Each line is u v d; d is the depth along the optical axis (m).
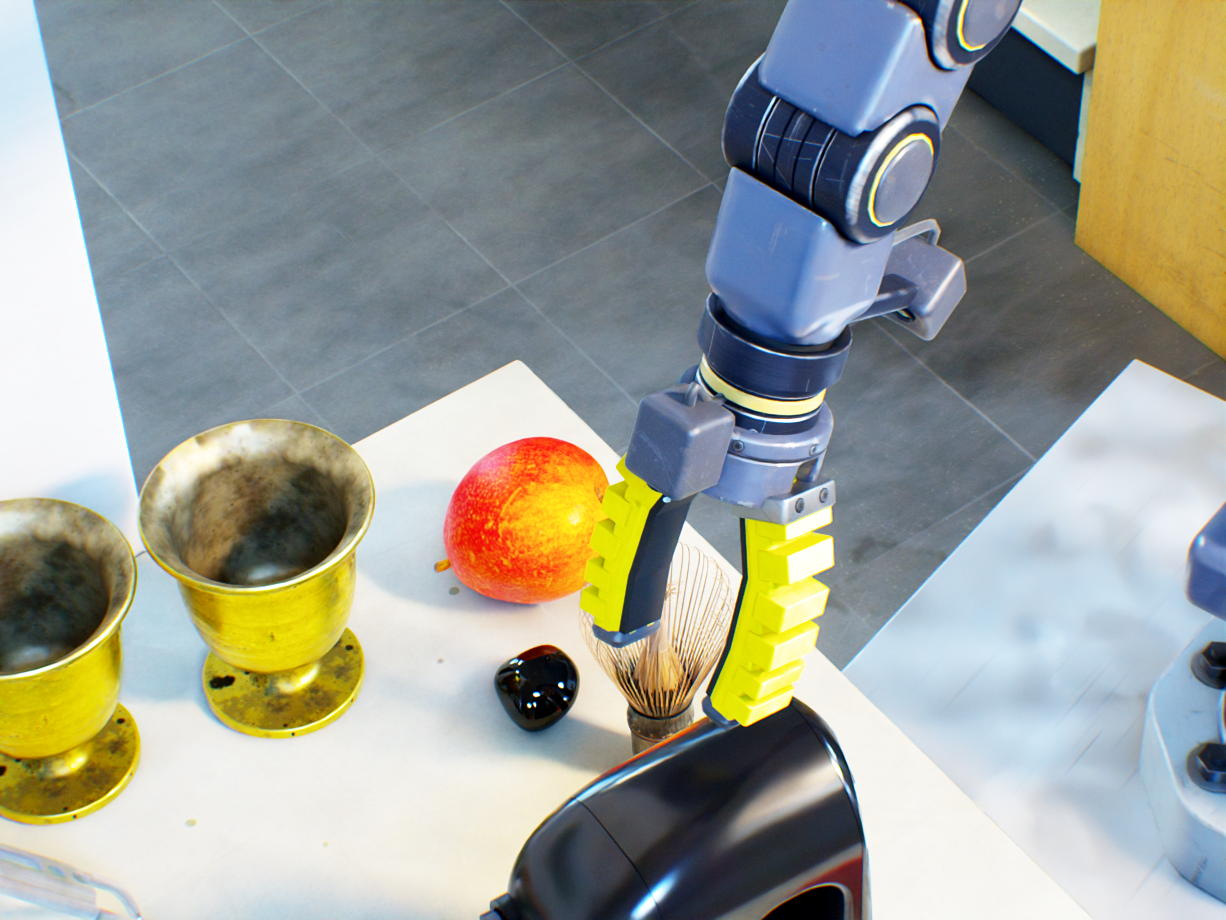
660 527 0.945
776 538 0.904
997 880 1.201
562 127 2.796
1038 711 1.416
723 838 0.978
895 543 2.415
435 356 2.585
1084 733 1.406
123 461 1.312
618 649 1.206
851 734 1.255
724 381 0.893
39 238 1.208
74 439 1.286
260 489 1.255
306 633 1.219
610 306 2.622
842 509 2.443
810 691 1.272
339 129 2.803
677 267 2.655
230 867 1.218
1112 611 1.458
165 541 1.205
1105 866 1.353
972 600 1.466
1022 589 1.470
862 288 0.881
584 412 2.531
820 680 1.276
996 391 2.533
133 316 2.632
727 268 0.877
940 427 2.505
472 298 2.635
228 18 2.926
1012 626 1.453
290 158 2.776
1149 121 2.487
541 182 2.742
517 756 1.253
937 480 2.463
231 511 1.257
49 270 1.221
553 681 1.252
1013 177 2.725
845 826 0.995
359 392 2.557
